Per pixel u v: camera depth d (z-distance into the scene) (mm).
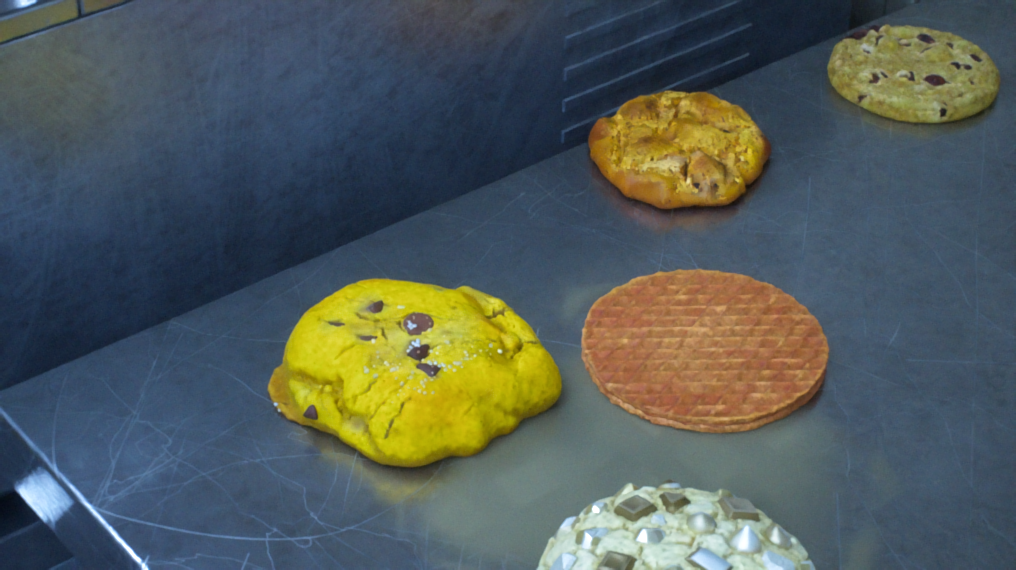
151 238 882
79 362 816
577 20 988
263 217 918
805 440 781
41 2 790
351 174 941
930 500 755
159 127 855
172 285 903
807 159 944
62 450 773
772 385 797
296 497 752
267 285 860
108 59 822
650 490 732
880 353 826
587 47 1002
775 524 723
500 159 1001
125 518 742
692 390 796
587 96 1017
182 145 868
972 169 939
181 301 911
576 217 904
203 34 847
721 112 944
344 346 785
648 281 854
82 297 873
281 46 877
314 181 928
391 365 772
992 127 969
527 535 736
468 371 772
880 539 737
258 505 749
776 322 830
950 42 1016
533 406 785
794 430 786
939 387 809
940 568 725
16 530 903
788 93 993
